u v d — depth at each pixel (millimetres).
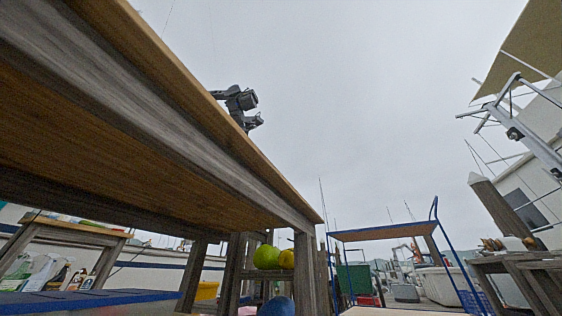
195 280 961
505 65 3478
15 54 158
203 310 1117
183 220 995
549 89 2556
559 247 2727
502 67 3508
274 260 1228
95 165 492
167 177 552
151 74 267
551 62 3451
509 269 1297
